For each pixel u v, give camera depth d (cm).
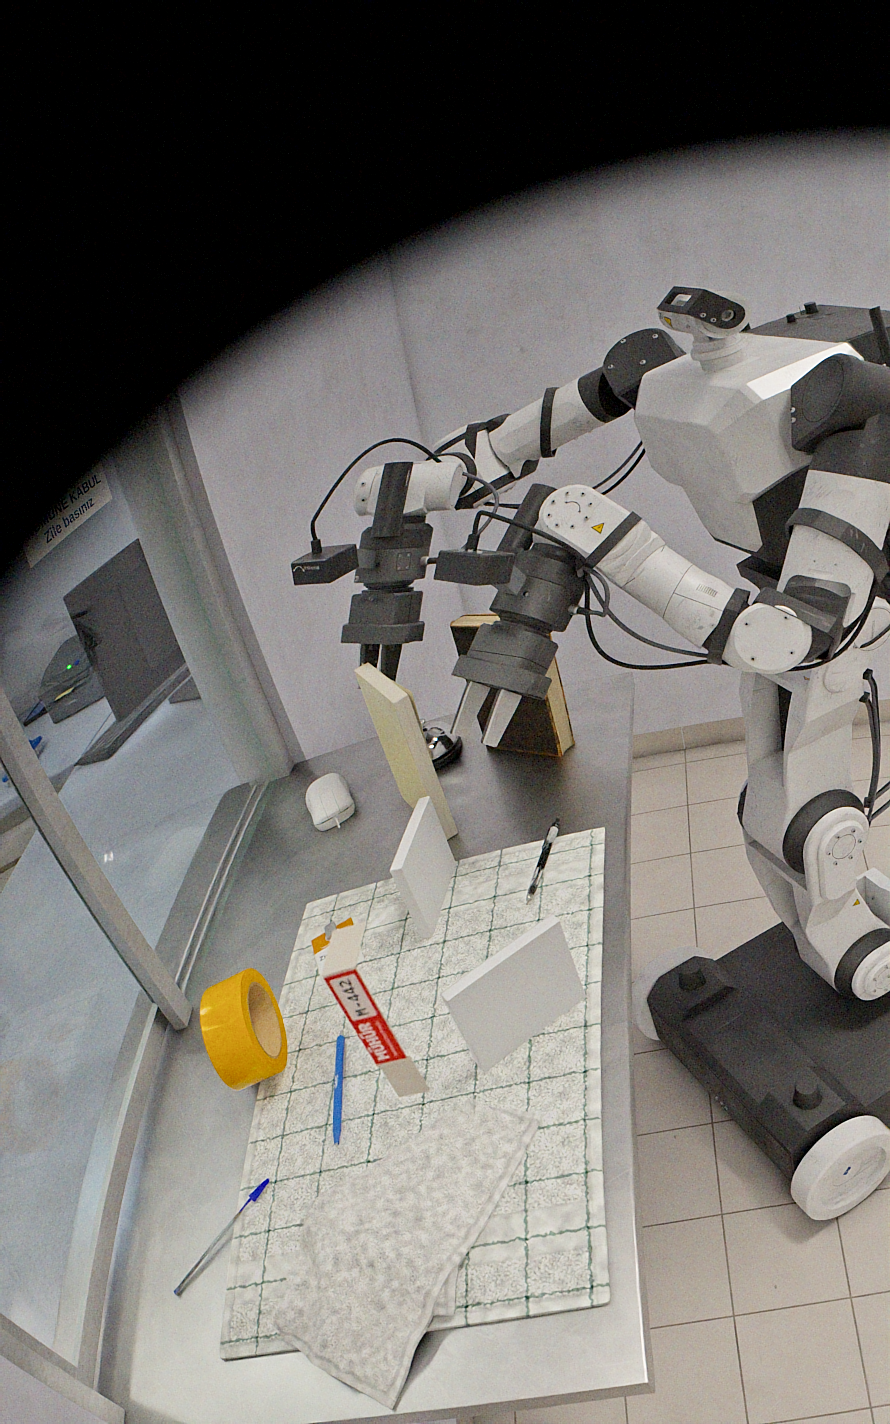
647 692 232.6
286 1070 86.9
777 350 74.7
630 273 124.3
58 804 62.5
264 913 99.4
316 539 71.8
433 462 81.7
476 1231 77.2
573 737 111.9
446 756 110.2
